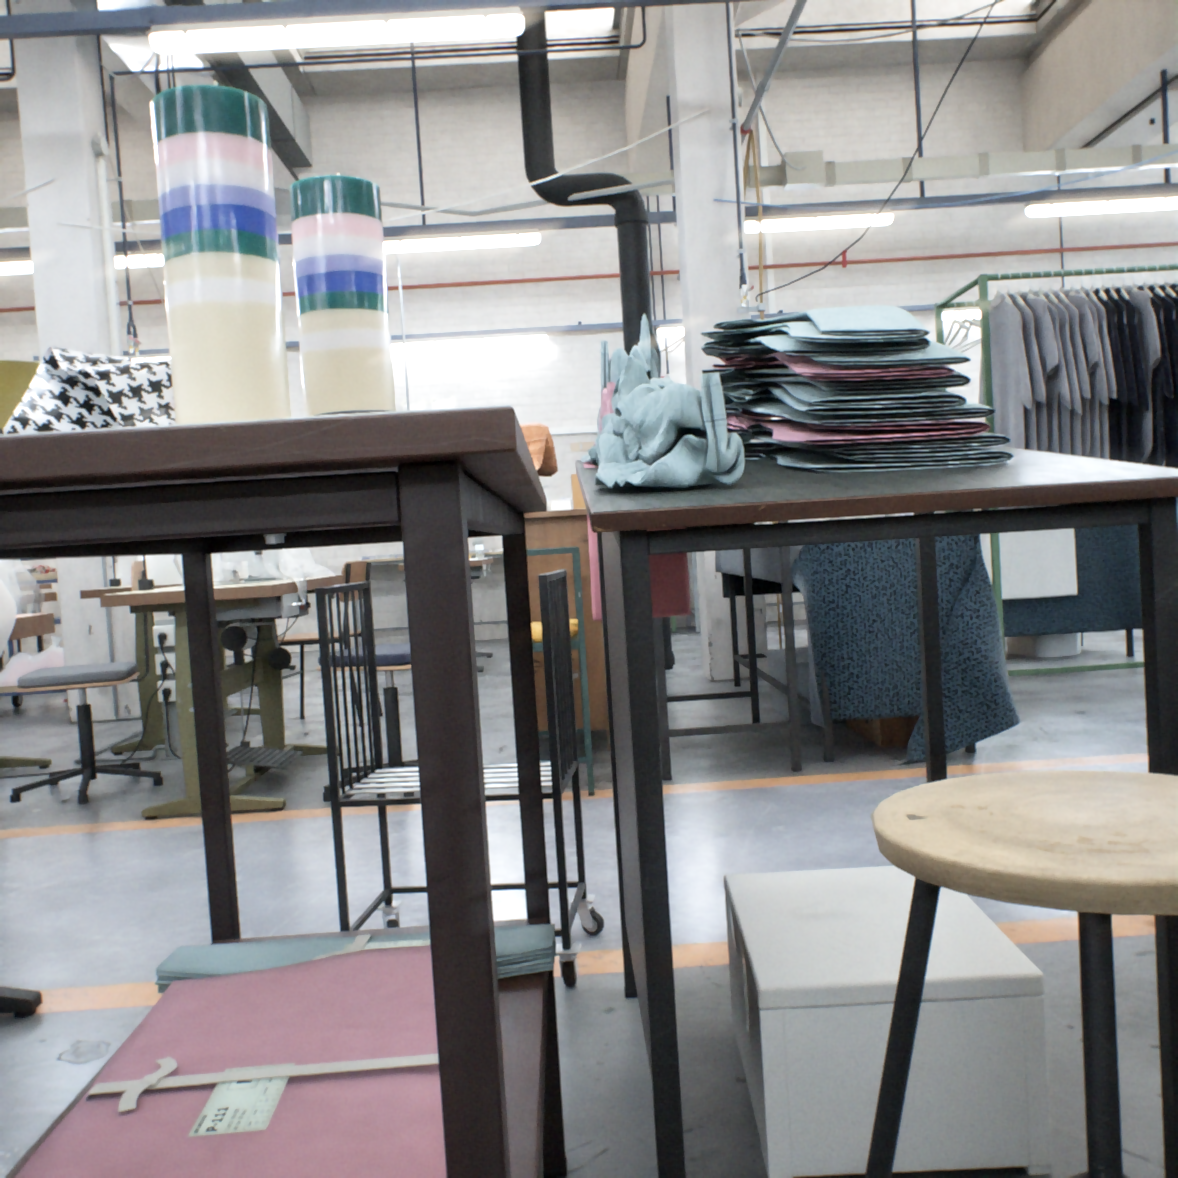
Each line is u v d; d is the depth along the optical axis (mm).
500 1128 568
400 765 4032
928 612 2056
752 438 1884
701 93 6294
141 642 5146
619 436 1502
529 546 4465
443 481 553
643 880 1243
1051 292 4819
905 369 1468
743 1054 1732
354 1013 1010
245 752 4328
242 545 1457
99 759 4980
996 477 1311
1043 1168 1437
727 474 1381
